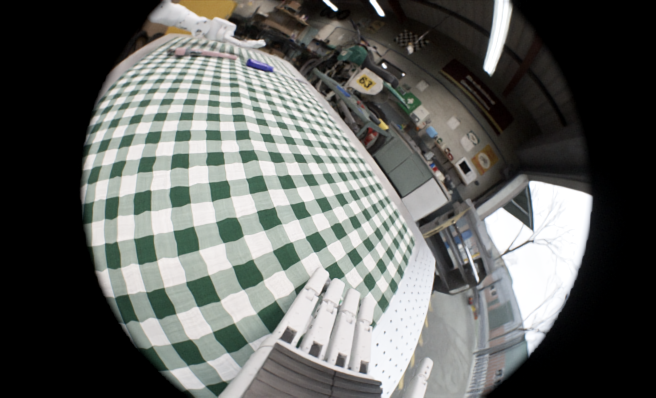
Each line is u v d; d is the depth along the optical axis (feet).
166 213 0.249
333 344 0.214
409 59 8.381
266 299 0.337
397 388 1.345
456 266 12.081
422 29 6.597
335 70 5.285
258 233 0.452
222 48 1.049
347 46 4.586
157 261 0.166
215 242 0.335
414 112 8.694
